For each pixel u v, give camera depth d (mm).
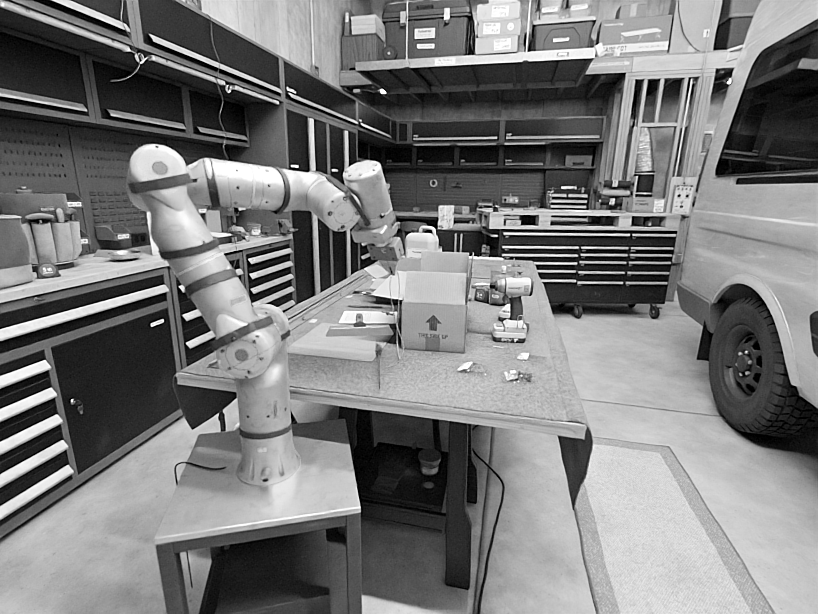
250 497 999
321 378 1238
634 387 2984
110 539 1650
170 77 2585
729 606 1411
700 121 4771
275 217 3540
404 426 2458
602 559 1584
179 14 2246
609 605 1409
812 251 1876
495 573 1527
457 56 4138
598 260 4389
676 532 1714
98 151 2409
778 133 5663
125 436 2120
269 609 1065
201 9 3120
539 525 1748
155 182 805
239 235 3035
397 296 1459
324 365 1328
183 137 2790
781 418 2139
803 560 1599
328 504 981
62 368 1791
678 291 3344
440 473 1691
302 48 4655
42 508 1754
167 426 2425
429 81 5081
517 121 5867
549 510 1830
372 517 1535
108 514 1775
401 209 7098
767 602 1427
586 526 1739
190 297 893
